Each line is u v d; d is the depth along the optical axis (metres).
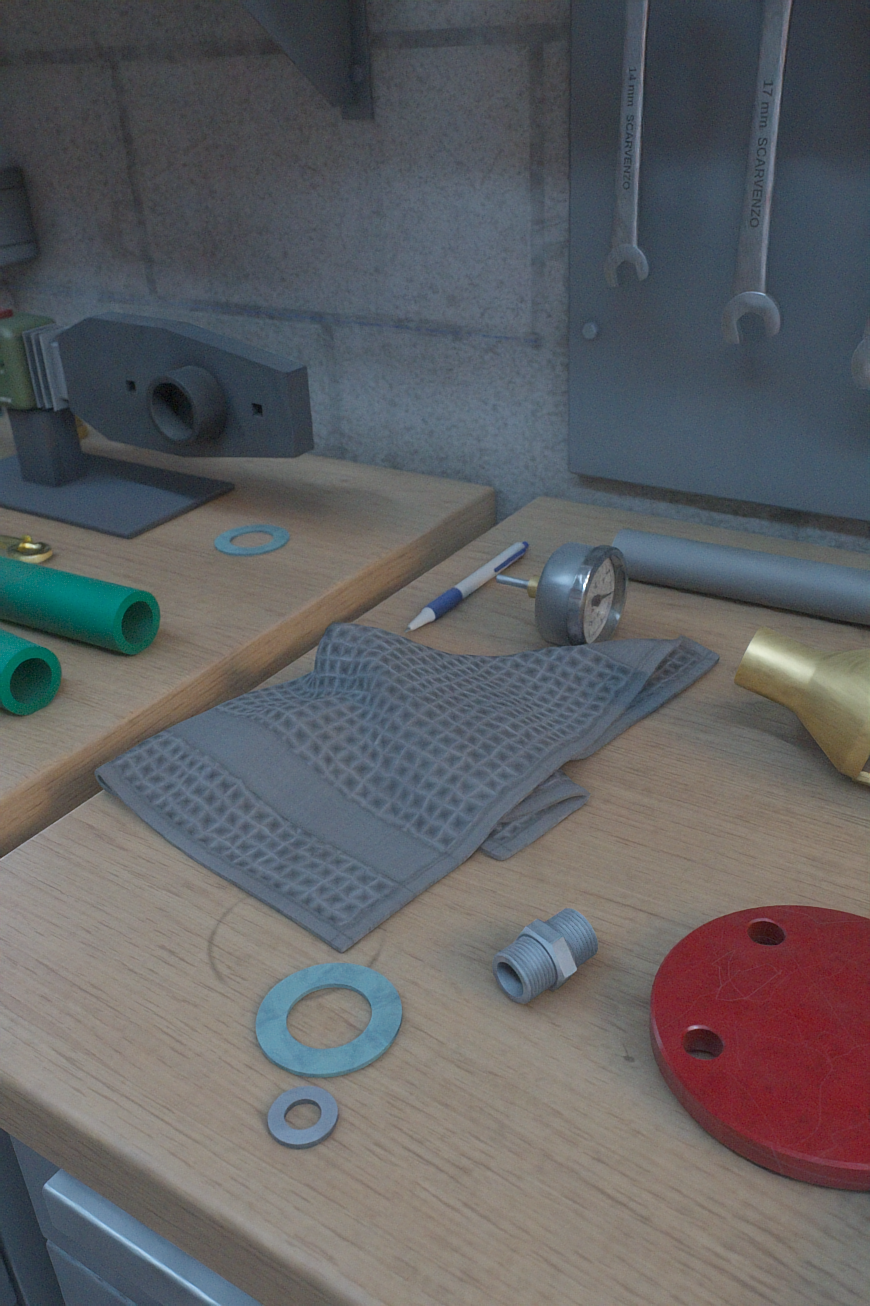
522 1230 0.356
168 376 0.796
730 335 0.712
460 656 0.639
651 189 0.744
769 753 0.576
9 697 0.632
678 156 0.726
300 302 0.958
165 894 0.504
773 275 0.725
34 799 0.597
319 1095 0.401
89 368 0.880
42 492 0.950
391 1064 0.415
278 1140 0.387
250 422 0.810
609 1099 0.397
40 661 0.652
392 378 0.939
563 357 0.845
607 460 0.847
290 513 0.897
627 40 0.681
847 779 0.553
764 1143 0.363
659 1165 0.373
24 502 0.931
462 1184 0.371
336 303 0.938
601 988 0.442
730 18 0.676
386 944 0.469
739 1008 0.411
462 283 0.865
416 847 0.520
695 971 0.428
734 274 0.698
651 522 0.845
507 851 0.513
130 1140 0.392
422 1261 0.349
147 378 0.849
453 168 0.829
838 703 0.526
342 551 0.826
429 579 0.777
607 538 0.823
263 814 0.541
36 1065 0.423
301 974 0.453
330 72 0.815
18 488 0.962
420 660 0.611
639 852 0.513
